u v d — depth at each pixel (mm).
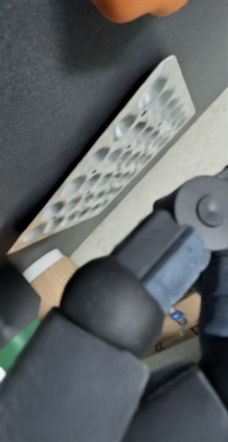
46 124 106
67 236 343
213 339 52
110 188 260
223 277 61
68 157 147
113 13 60
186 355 489
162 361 524
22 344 220
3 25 61
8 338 215
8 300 227
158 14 73
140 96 132
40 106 94
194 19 125
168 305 51
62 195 171
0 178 113
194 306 430
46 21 69
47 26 70
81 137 138
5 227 162
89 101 115
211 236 54
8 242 190
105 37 90
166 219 54
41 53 76
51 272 316
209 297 58
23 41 68
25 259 273
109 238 491
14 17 62
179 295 53
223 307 54
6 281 240
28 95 85
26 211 166
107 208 399
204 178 57
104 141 146
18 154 109
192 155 368
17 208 152
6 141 96
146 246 52
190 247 53
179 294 53
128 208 449
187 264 51
